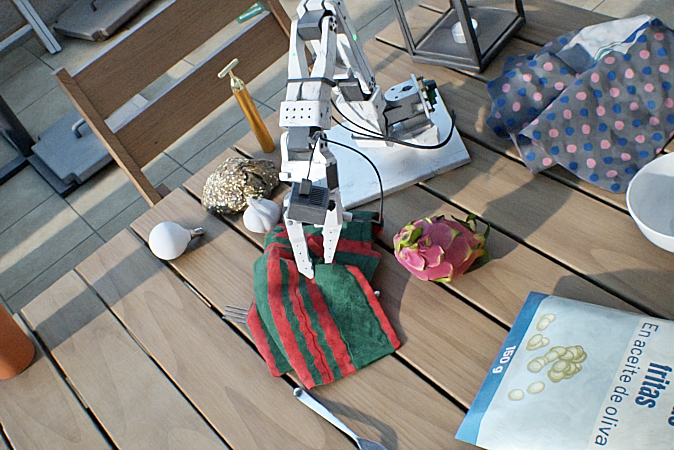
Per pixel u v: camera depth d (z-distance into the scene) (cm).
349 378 97.1
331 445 91.7
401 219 112.1
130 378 108.9
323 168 99.9
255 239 119.3
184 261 121.2
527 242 102.2
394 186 115.4
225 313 108.4
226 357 105.8
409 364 96.5
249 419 97.9
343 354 98.7
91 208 274.7
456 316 98.0
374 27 291.6
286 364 100.5
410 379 94.1
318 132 95.8
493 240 104.0
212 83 161.6
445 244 96.4
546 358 85.0
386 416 91.9
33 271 261.9
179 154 278.7
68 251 262.8
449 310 98.9
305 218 94.3
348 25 104.8
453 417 88.9
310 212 93.8
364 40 288.0
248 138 136.9
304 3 103.7
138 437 101.7
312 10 103.4
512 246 102.3
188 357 108.0
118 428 103.7
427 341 96.9
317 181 100.7
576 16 129.6
